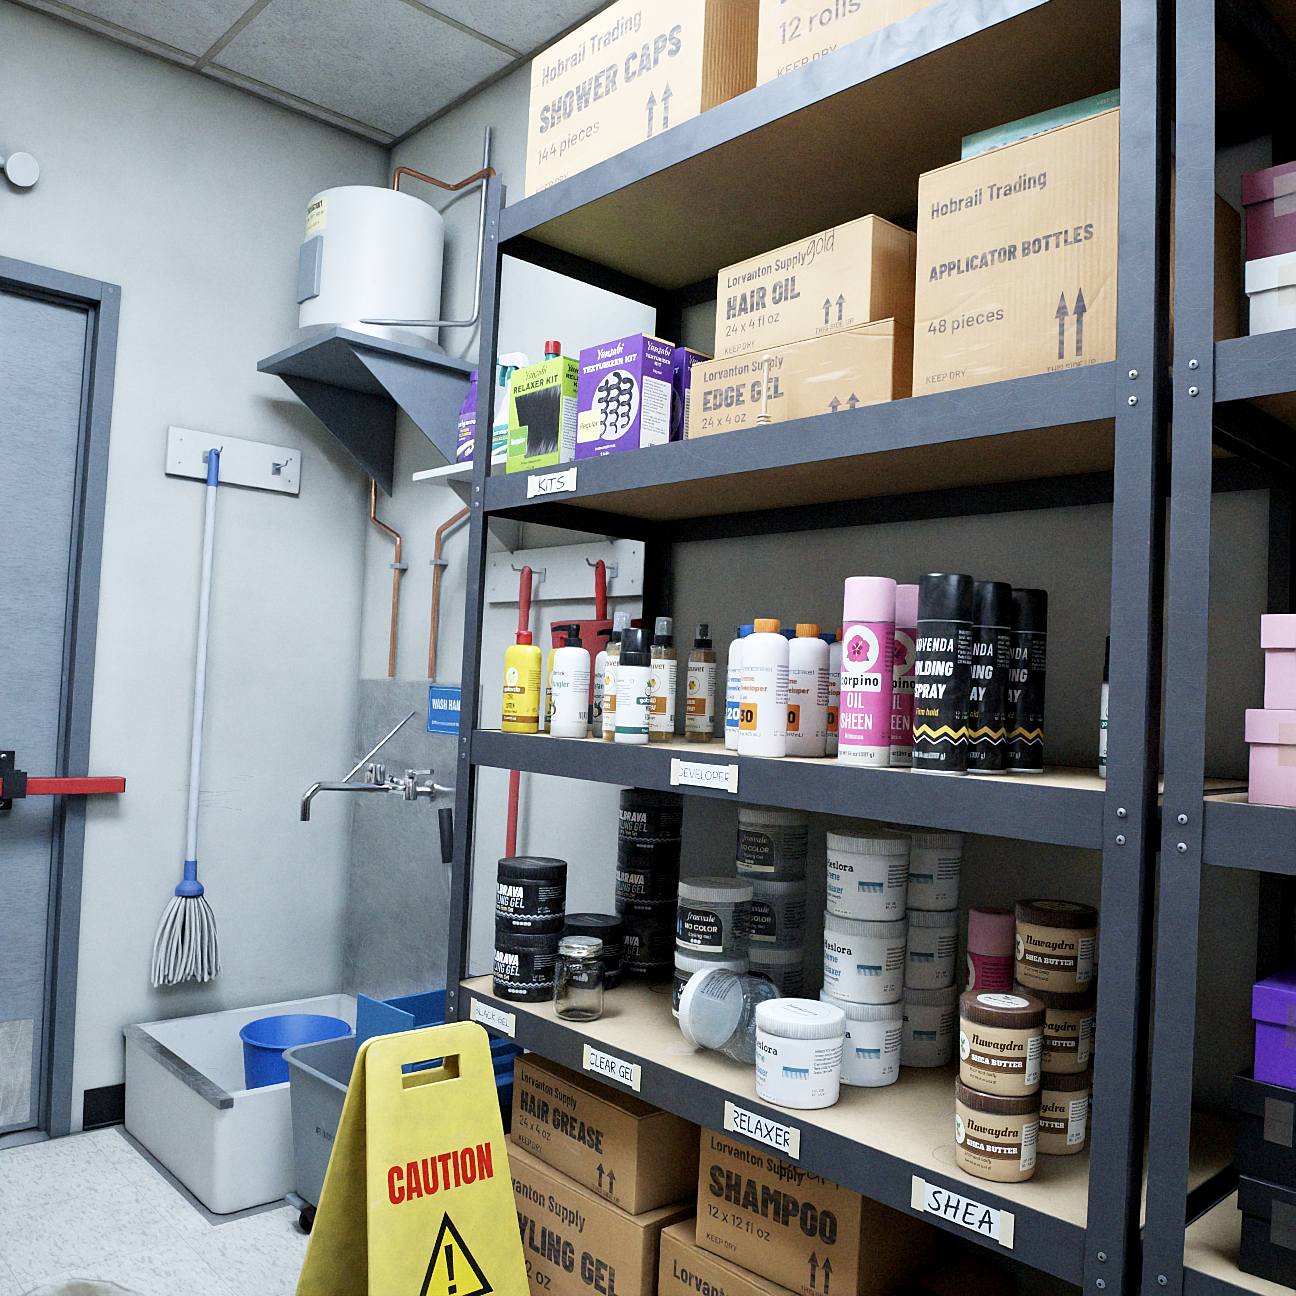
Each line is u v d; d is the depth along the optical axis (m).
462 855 1.941
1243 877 1.454
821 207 1.878
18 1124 2.649
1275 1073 1.026
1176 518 1.082
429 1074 1.726
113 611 2.757
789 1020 1.419
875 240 1.487
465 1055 1.714
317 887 3.130
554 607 2.562
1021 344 1.271
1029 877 1.676
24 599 2.663
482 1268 1.638
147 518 2.812
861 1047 1.505
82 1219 2.253
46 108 2.637
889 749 1.396
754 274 1.650
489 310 1.981
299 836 3.093
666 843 2.040
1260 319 1.078
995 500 1.734
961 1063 1.258
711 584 2.201
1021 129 1.361
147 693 2.814
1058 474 1.646
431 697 2.908
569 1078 1.835
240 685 2.978
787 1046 1.416
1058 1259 1.123
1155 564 1.110
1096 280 1.208
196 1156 2.387
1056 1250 1.126
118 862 2.765
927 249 1.372
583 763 1.721
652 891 2.031
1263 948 1.416
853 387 1.486
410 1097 1.639
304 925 3.103
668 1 1.732
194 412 2.891
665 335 2.307
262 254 3.012
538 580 2.578
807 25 1.526
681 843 2.086
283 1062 2.588
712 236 2.021
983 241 1.314
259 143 3.002
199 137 2.891
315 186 3.115
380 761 3.084
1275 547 1.435
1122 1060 1.088
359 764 2.858
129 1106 2.703
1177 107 1.101
